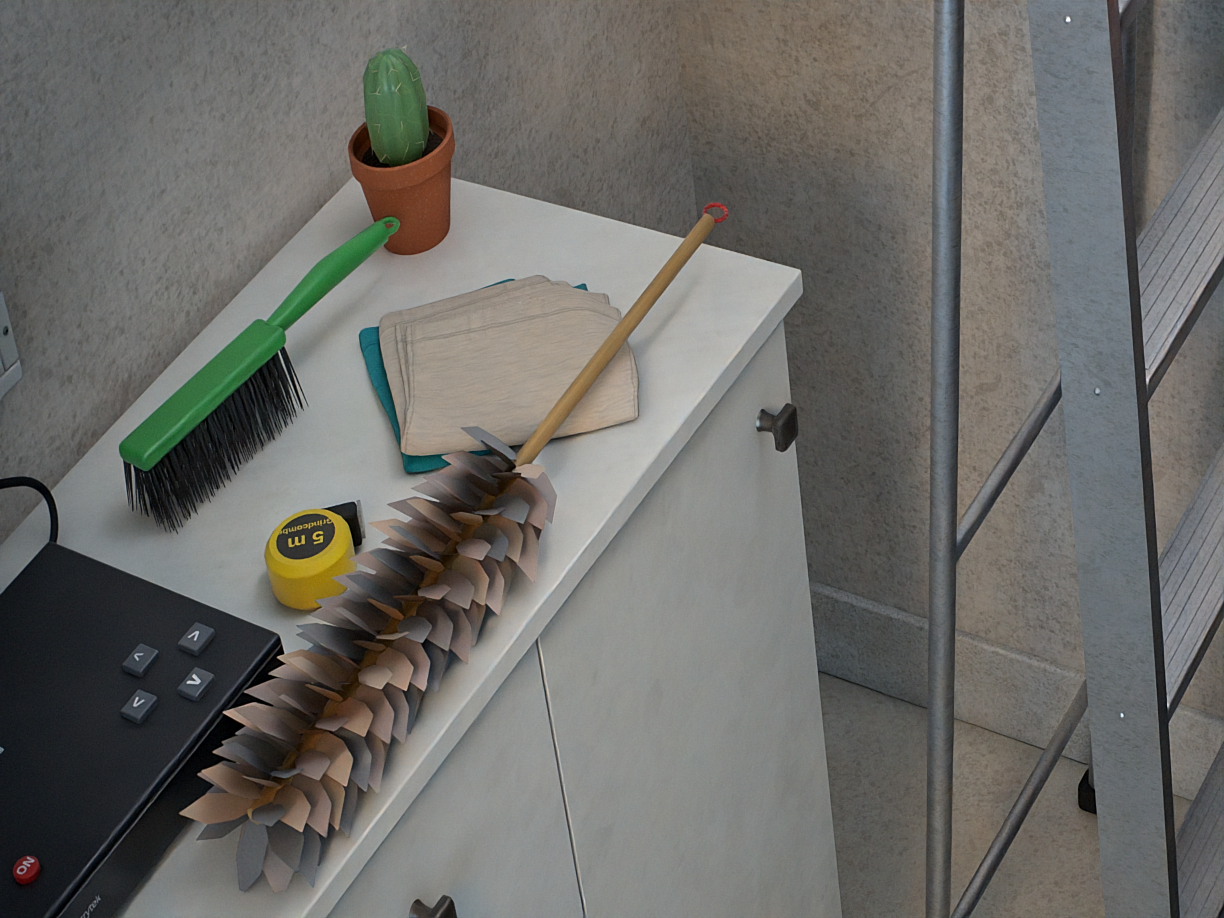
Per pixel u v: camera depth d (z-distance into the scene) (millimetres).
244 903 1524
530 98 2316
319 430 1844
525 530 1700
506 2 2249
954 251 1924
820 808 2183
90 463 1843
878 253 2540
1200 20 2220
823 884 2220
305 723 1560
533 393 1810
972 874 2646
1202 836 2276
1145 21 2249
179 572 1746
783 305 1914
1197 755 2651
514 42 2274
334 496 1789
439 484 1642
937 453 2024
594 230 1990
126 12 1811
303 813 1500
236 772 1515
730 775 2018
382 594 1614
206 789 1573
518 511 1671
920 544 2714
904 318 2566
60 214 1794
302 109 2024
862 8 2396
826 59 2448
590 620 1776
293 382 1848
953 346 1970
